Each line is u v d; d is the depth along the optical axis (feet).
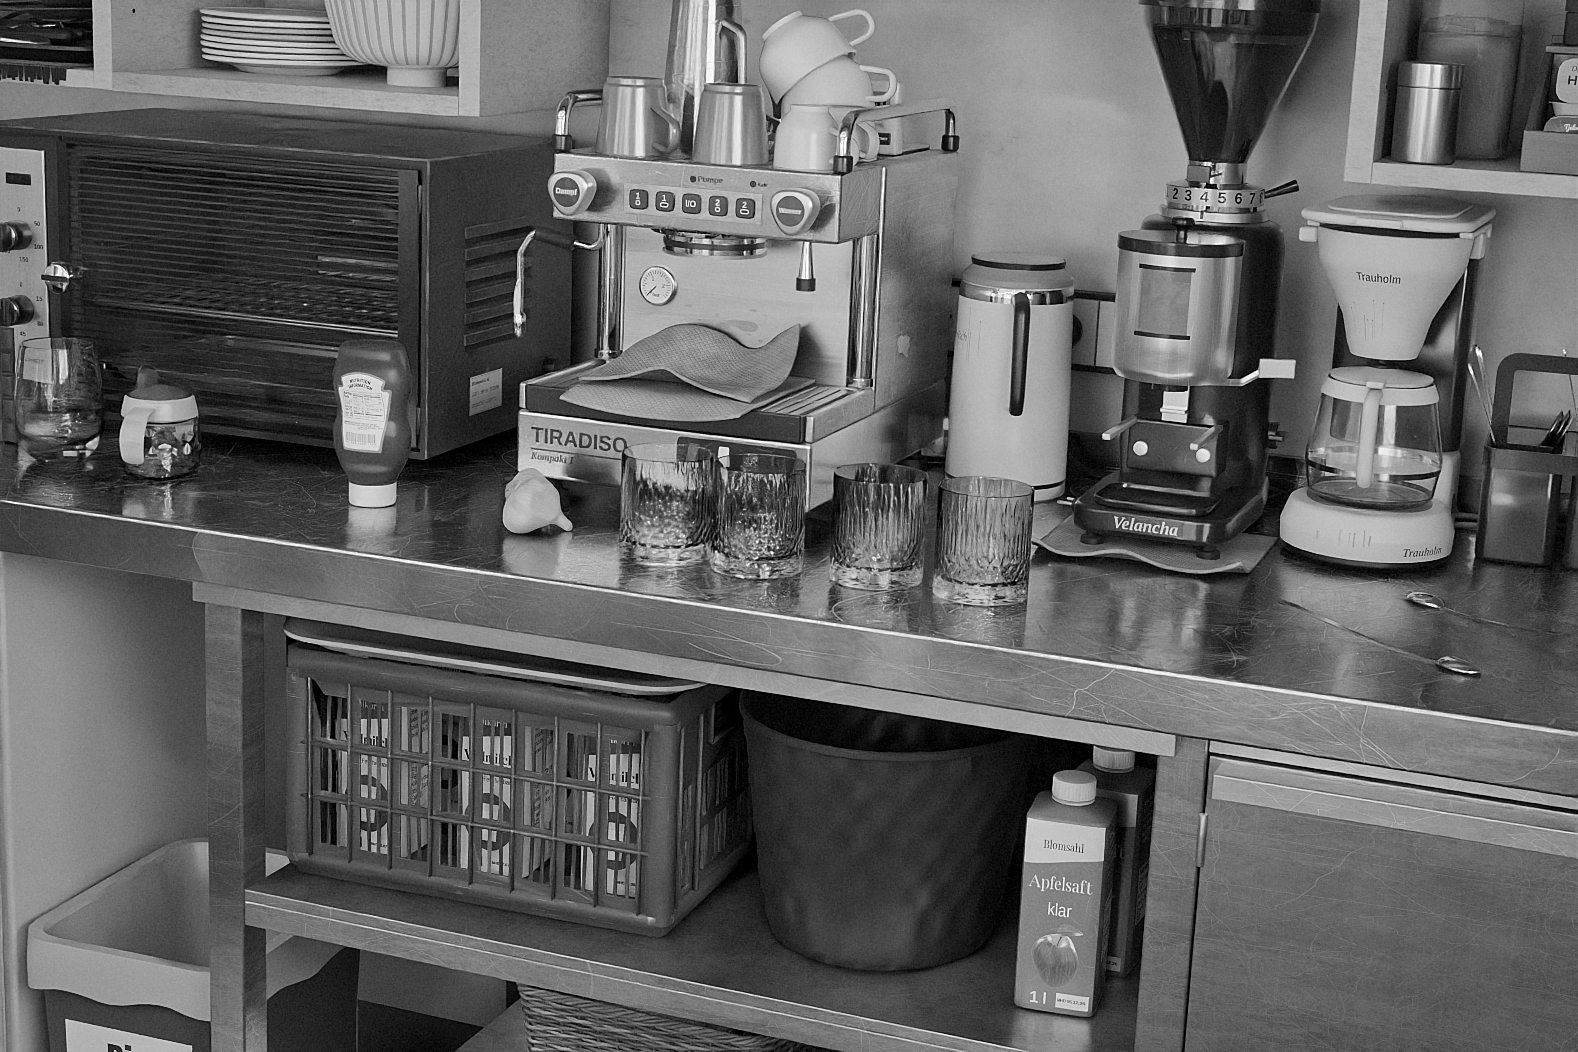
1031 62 8.385
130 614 8.698
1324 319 8.192
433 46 8.337
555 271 8.779
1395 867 6.212
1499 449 7.408
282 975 8.186
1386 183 7.069
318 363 8.151
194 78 8.473
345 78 8.788
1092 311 8.409
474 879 7.508
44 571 8.216
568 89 8.684
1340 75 8.015
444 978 10.045
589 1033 8.819
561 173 7.458
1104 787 7.103
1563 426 7.658
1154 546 7.472
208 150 8.188
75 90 9.847
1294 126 8.102
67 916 8.360
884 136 7.938
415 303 7.969
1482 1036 6.216
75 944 8.102
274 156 8.098
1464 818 6.015
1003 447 7.965
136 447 7.683
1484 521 7.475
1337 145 8.063
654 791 7.213
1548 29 7.727
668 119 7.506
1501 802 6.081
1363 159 7.080
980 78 8.462
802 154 7.346
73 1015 8.194
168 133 8.357
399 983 10.134
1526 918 6.114
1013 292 7.865
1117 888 7.141
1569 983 6.107
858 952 7.129
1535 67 7.764
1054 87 8.373
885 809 6.954
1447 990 6.226
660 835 7.237
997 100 8.456
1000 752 7.049
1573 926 6.075
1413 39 7.565
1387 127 7.269
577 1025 9.276
